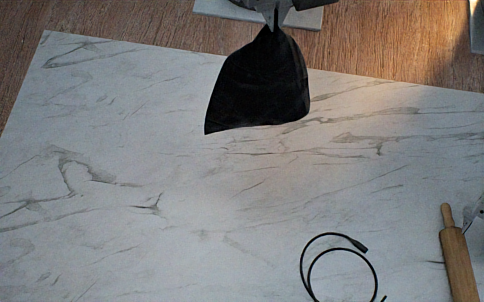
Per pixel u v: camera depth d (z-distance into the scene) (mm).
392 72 1141
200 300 926
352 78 1132
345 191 1018
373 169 1039
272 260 958
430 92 1118
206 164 1040
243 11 1198
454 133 1076
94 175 1027
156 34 1178
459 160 1050
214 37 1176
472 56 1161
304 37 1179
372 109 1099
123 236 974
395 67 1146
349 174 1034
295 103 690
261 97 690
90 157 1044
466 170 1040
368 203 1008
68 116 1084
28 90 1110
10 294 927
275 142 1063
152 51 1157
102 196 1008
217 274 946
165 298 927
